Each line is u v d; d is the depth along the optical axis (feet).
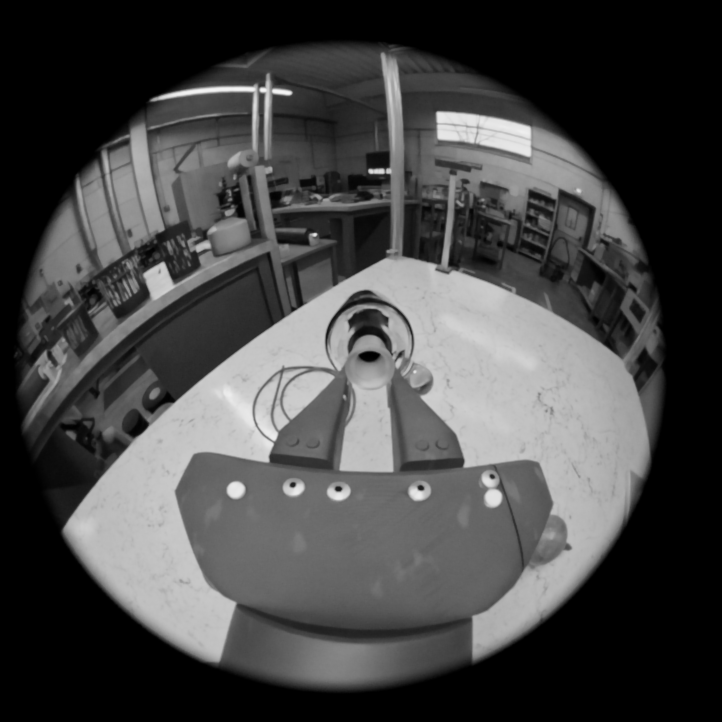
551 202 8.128
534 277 8.836
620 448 0.599
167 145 6.018
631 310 2.565
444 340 1.529
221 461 0.197
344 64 5.041
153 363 1.762
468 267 8.902
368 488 0.171
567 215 7.957
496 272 8.713
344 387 0.355
